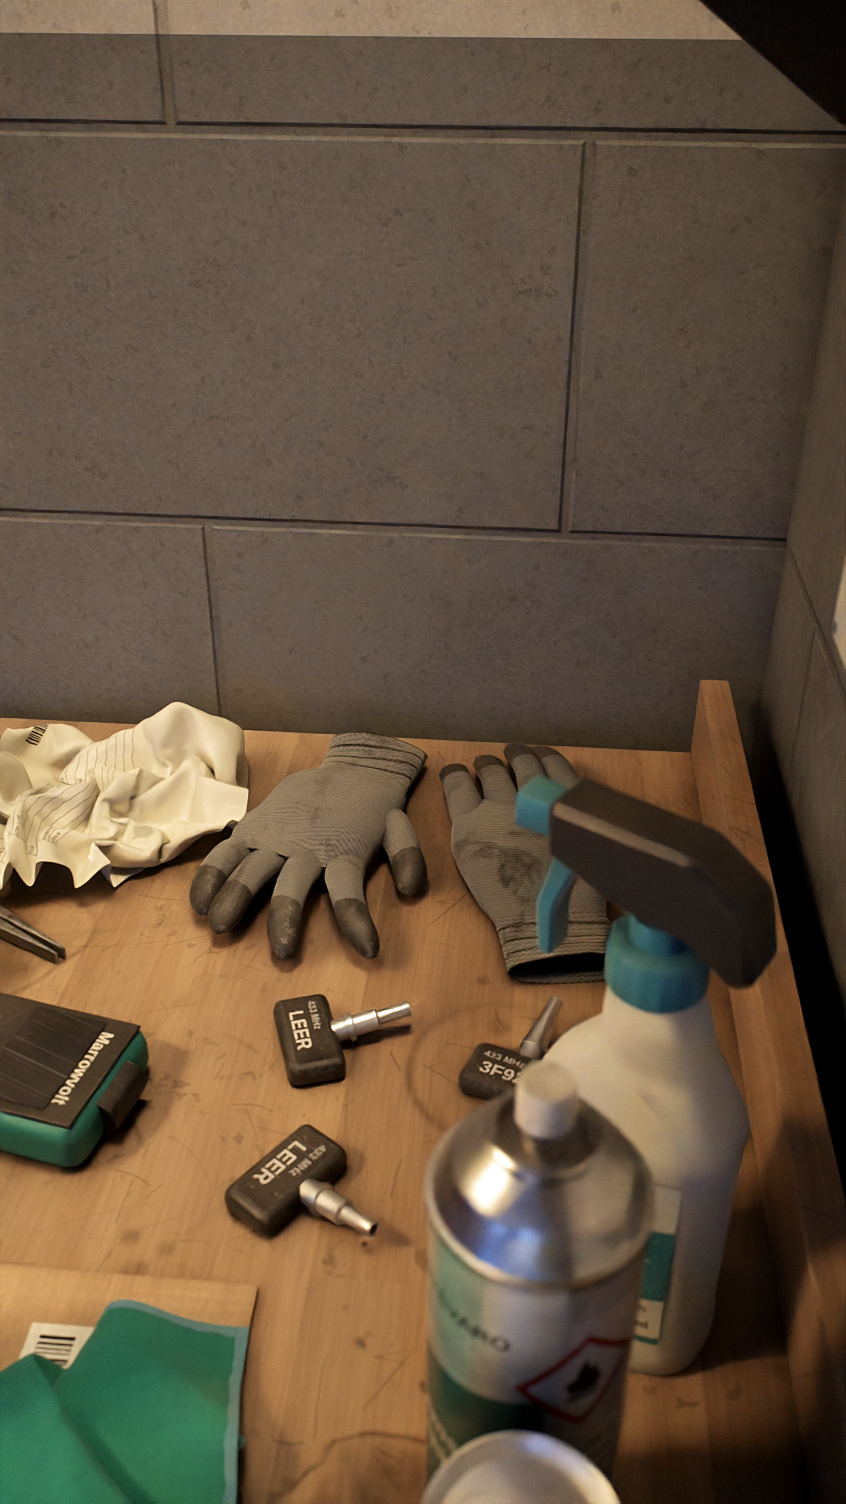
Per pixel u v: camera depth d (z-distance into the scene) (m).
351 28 0.737
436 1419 0.402
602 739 0.970
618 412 0.839
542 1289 0.337
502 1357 0.358
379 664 0.953
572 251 0.790
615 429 0.845
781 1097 0.573
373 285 0.811
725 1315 0.548
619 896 0.433
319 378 0.845
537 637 0.930
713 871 0.412
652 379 0.826
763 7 0.527
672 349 0.815
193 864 0.816
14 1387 0.485
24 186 0.799
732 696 0.941
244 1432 0.504
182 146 0.778
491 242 0.791
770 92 0.735
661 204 0.771
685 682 0.938
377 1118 0.639
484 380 0.836
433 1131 0.632
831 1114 0.676
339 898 0.742
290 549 0.911
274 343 0.836
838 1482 0.444
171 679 0.976
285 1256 0.571
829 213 0.765
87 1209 0.592
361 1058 0.674
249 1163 0.615
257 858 0.774
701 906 0.414
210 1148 0.623
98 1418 0.484
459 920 0.770
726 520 0.871
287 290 0.817
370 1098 0.650
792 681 0.831
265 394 0.854
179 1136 0.629
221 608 0.941
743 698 0.941
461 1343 0.366
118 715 0.998
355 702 0.972
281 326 0.830
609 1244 0.343
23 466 0.897
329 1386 0.520
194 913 0.774
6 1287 0.552
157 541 0.917
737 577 0.892
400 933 0.759
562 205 0.776
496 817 0.813
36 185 0.798
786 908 0.814
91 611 0.952
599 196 0.772
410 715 0.974
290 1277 0.562
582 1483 0.349
